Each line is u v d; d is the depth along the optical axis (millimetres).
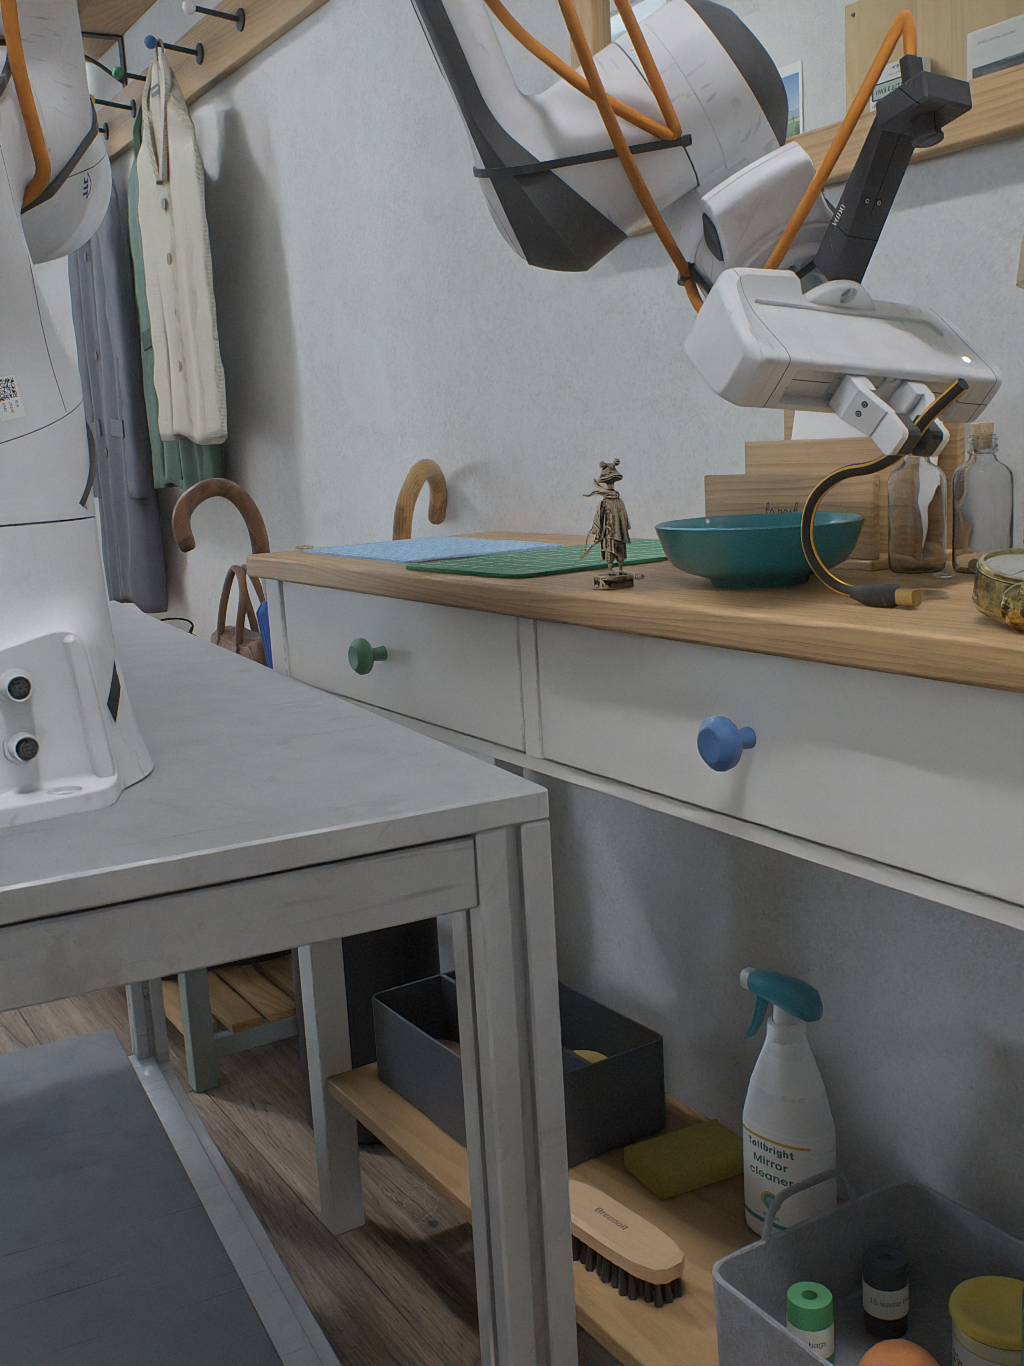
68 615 683
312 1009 1540
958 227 1018
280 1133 1830
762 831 833
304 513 2157
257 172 2129
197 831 617
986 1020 1101
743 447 1255
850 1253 1096
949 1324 1061
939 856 711
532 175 774
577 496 1497
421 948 1782
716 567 891
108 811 661
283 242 2081
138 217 2448
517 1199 682
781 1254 1056
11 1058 1525
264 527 1780
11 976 558
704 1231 1209
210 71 2184
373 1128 1445
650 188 789
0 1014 2284
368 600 1268
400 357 1807
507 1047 668
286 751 773
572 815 1598
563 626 989
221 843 595
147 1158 1289
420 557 1279
